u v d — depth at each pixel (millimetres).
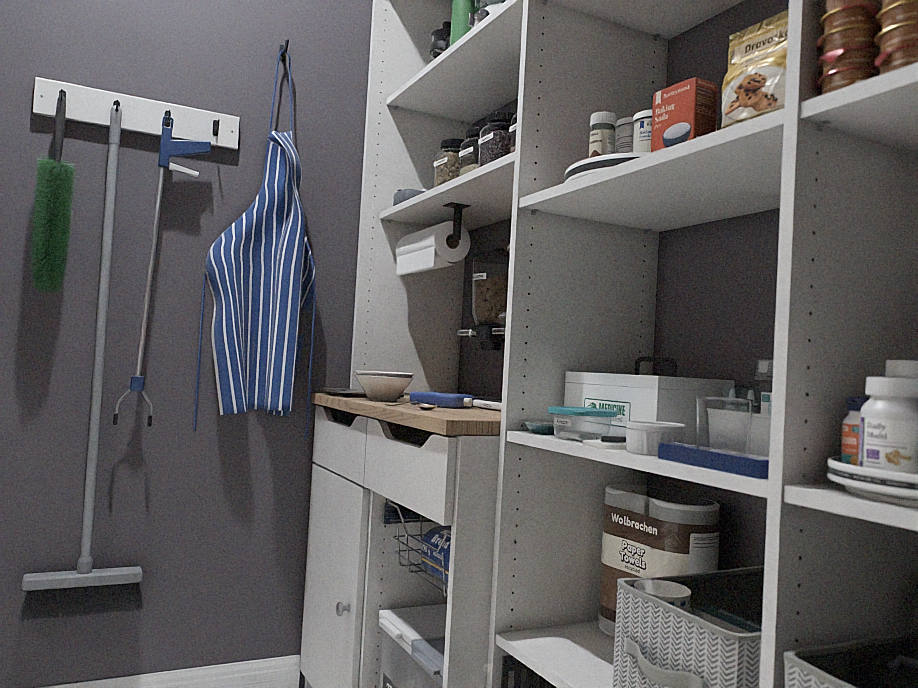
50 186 1816
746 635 899
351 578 1820
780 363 870
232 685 2078
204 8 2058
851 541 914
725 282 1417
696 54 1524
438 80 2064
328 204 2218
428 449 1471
